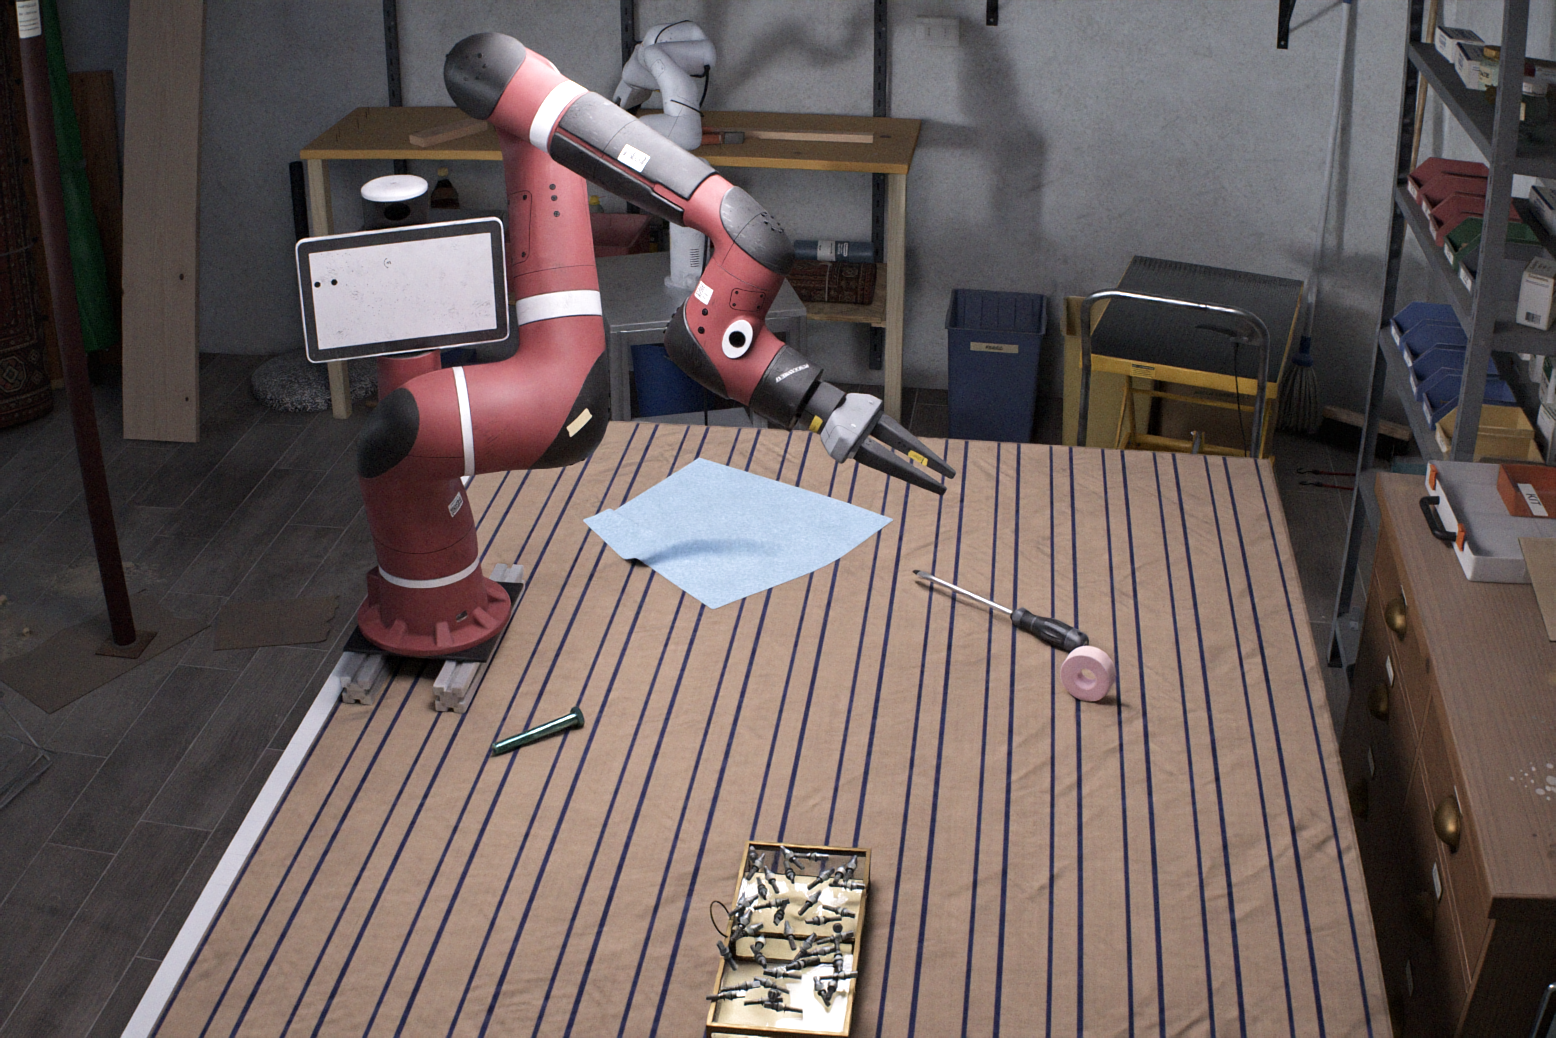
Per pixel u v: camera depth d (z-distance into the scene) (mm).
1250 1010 1809
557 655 2439
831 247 5147
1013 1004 1834
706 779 2192
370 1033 1799
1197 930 1926
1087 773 2190
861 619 2514
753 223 1991
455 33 5106
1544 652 2410
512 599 2478
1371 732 2886
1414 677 2586
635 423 3079
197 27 4865
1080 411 4001
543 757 2233
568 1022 1819
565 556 2678
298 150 5362
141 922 3287
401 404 2172
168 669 4077
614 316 4155
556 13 5032
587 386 2213
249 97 5300
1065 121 4946
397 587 2355
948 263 5211
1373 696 2789
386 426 2173
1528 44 3830
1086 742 2248
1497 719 2268
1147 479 2882
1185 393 4924
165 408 5127
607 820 2121
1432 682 2390
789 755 2234
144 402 5135
